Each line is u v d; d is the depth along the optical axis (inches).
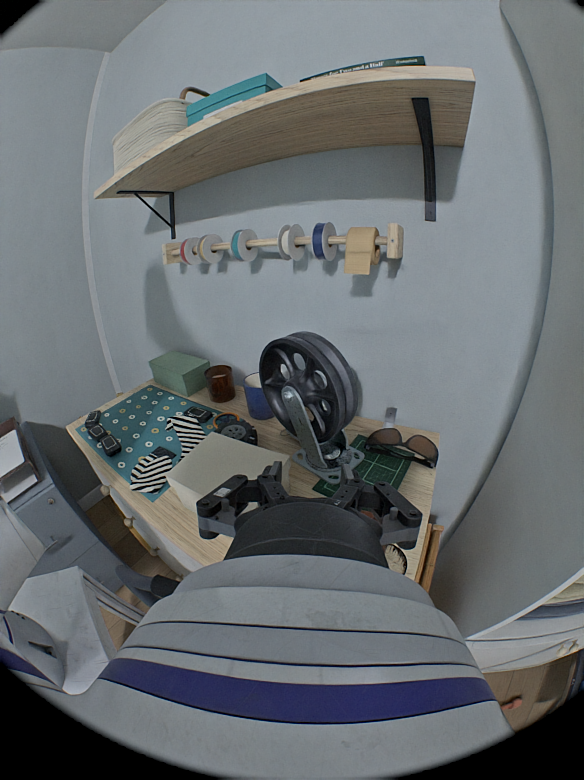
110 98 25.92
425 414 22.44
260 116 11.45
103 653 4.91
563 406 10.28
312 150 17.89
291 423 20.74
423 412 22.47
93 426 21.28
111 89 25.08
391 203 17.75
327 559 2.22
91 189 35.53
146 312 36.63
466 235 16.13
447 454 22.66
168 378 29.18
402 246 17.98
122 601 13.32
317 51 13.95
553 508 8.06
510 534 11.47
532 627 6.51
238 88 11.98
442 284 18.25
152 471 17.42
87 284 42.13
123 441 20.48
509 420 18.79
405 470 17.89
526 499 11.43
